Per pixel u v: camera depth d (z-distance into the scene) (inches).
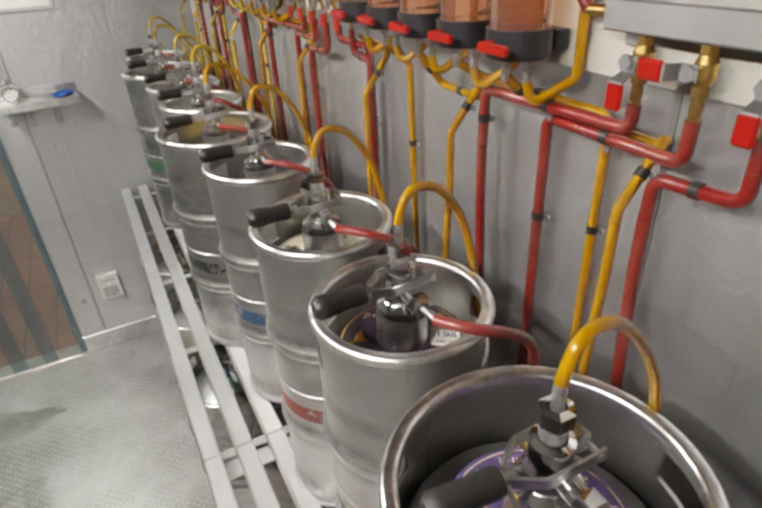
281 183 42.36
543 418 16.24
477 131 31.75
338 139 51.23
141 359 110.65
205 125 53.28
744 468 22.12
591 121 22.26
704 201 19.00
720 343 21.52
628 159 22.97
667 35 18.12
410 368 23.67
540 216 27.81
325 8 40.82
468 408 23.14
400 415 25.11
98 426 95.77
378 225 37.97
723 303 20.93
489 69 29.28
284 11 54.56
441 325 23.94
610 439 22.31
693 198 19.17
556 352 30.91
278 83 58.44
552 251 28.83
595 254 26.15
